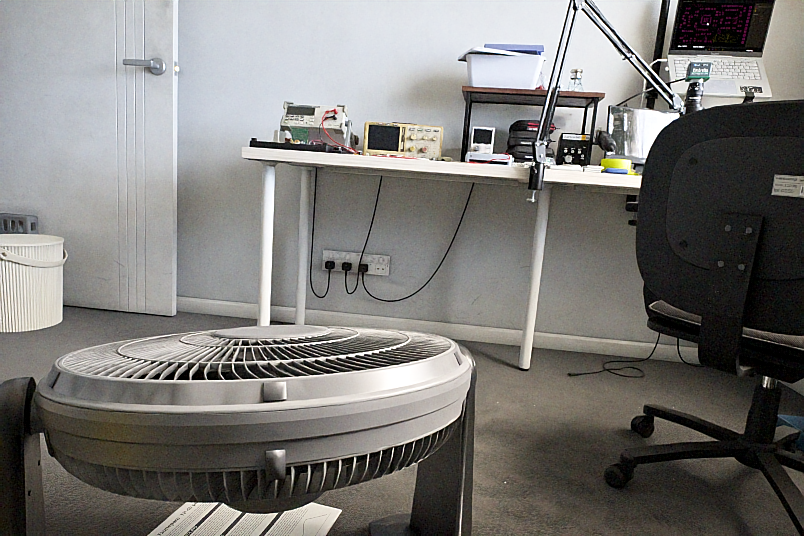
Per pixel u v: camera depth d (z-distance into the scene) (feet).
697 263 3.332
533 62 6.180
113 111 7.149
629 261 7.209
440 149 6.547
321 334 2.328
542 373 6.421
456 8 6.909
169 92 7.033
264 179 5.595
